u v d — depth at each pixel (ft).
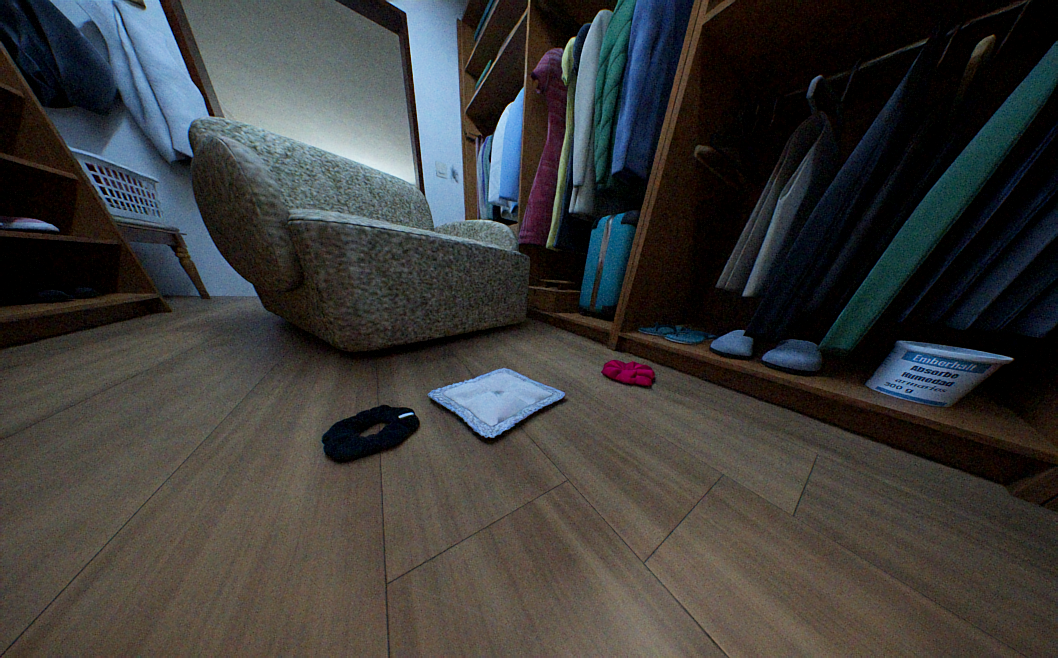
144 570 0.604
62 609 0.531
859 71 1.682
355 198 3.083
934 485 1.085
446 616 0.564
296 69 6.564
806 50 1.756
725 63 1.891
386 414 1.221
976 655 0.564
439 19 4.472
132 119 3.306
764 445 1.278
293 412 1.261
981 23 1.345
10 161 1.937
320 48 5.853
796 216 2.011
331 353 2.091
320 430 1.143
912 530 0.862
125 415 1.147
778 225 1.829
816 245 1.522
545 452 1.109
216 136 1.458
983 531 0.879
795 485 1.026
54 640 0.489
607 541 0.751
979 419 1.225
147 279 2.826
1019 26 1.510
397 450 1.056
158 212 3.443
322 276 1.589
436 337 2.379
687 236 2.627
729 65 1.918
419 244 1.931
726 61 1.888
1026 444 1.027
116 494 0.782
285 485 0.856
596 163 2.791
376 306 1.822
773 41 1.710
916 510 0.947
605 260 3.044
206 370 1.634
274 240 1.550
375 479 0.906
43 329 1.985
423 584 0.617
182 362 1.723
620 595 0.624
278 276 1.704
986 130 1.093
